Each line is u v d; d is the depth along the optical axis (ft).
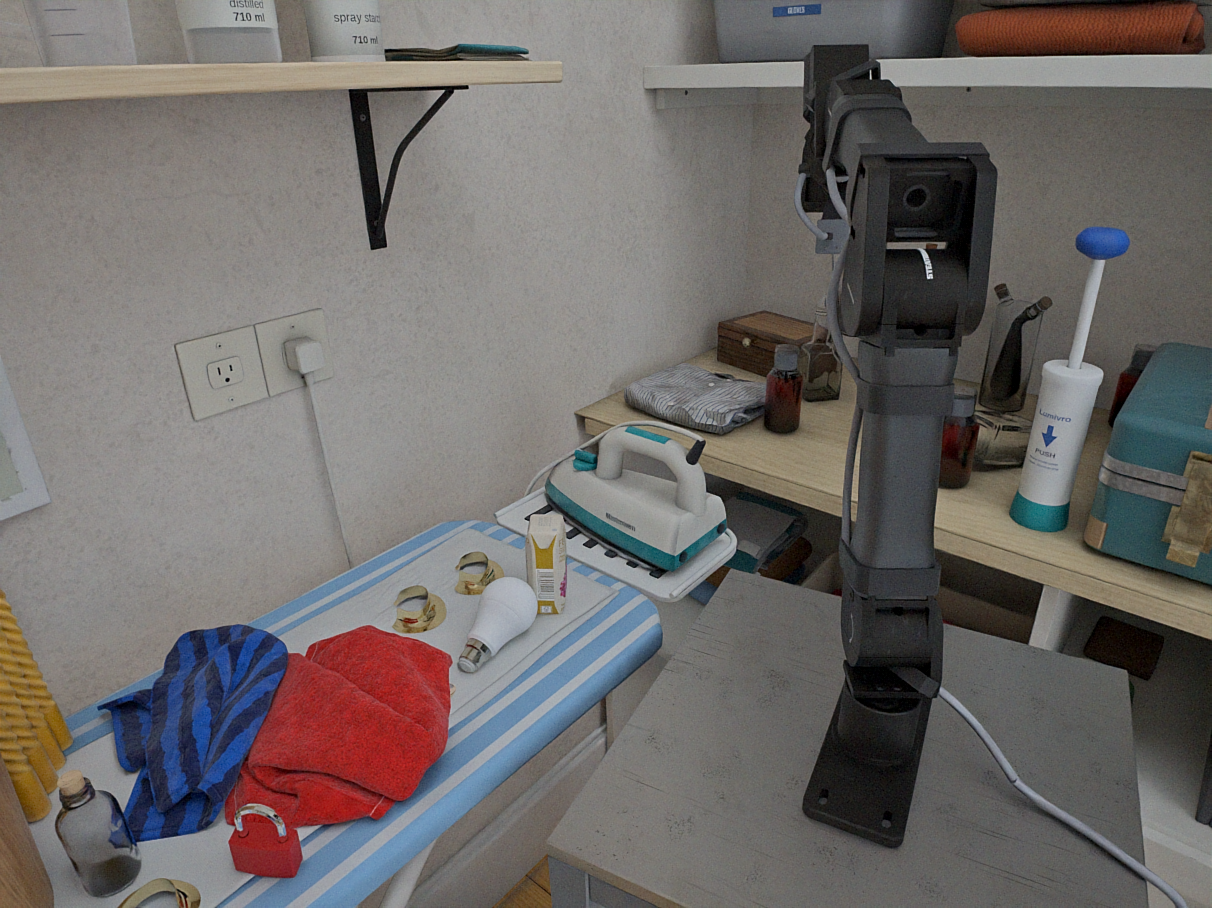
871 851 1.869
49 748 2.112
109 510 2.534
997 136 4.026
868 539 1.942
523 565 3.033
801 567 5.272
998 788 2.024
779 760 2.132
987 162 1.722
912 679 2.005
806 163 2.712
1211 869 2.868
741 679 2.425
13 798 1.650
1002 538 2.997
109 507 2.531
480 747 2.213
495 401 3.772
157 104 2.339
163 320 2.516
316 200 2.814
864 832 1.895
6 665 2.002
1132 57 2.686
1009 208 4.104
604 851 1.889
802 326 4.713
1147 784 3.181
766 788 2.048
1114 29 2.781
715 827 1.943
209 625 2.913
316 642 2.575
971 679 2.396
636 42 3.883
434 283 3.315
